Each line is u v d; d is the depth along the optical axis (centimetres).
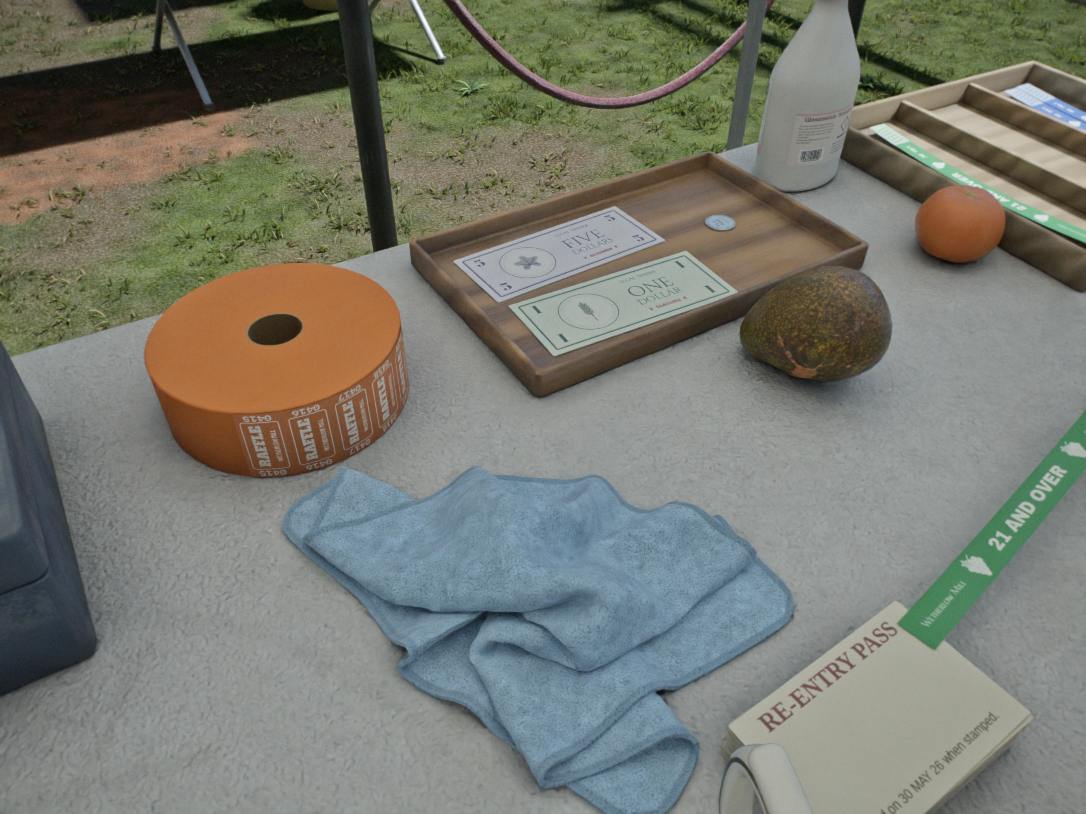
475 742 37.8
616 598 38.5
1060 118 86.1
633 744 36.7
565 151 246.7
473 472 47.6
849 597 43.7
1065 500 48.8
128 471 49.8
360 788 36.3
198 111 266.2
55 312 185.6
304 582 44.1
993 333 60.5
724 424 53.3
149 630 41.9
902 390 55.8
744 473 50.2
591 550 42.2
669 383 56.2
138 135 253.2
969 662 38.2
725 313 60.1
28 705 38.9
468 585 39.7
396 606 42.7
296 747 37.6
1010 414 54.2
